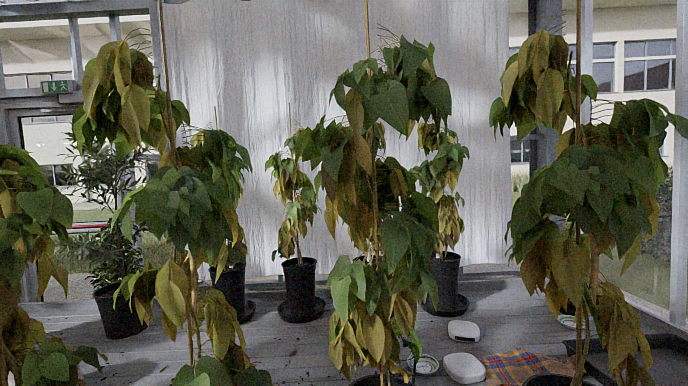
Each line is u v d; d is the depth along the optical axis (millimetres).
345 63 2149
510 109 534
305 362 1011
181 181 423
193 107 2245
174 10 2202
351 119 399
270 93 2185
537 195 410
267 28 2146
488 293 1461
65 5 2261
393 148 2273
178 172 435
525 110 542
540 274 475
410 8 2129
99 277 1748
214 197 442
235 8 2186
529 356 942
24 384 479
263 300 1504
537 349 1016
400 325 428
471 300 1397
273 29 2131
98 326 1334
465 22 2189
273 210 2261
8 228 462
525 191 437
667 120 402
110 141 471
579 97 460
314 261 1383
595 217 390
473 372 877
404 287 422
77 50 2369
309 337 1160
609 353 440
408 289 435
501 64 2150
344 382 907
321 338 1149
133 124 397
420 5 2108
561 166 416
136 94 405
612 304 448
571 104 475
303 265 1352
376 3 2187
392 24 2203
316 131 483
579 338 485
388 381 520
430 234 463
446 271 1269
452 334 1090
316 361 1013
